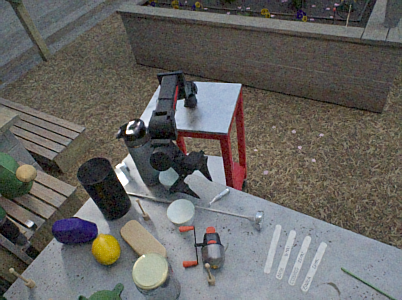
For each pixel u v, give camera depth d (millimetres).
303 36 2216
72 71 3455
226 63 2738
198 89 1513
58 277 892
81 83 3252
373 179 1953
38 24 4562
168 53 3011
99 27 4179
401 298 732
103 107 2901
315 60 2299
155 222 972
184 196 1025
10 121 1863
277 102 2597
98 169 960
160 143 858
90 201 1066
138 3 2982
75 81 3298
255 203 968
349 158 2092
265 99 2646
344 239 849
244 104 2640
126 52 3583
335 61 2227
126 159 1182
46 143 2342
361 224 1761
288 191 1982
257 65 2587
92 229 928
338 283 774
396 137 2158
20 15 3306
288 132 2340
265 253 854
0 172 1586
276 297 773
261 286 796
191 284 825
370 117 2325
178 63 3037
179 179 926
